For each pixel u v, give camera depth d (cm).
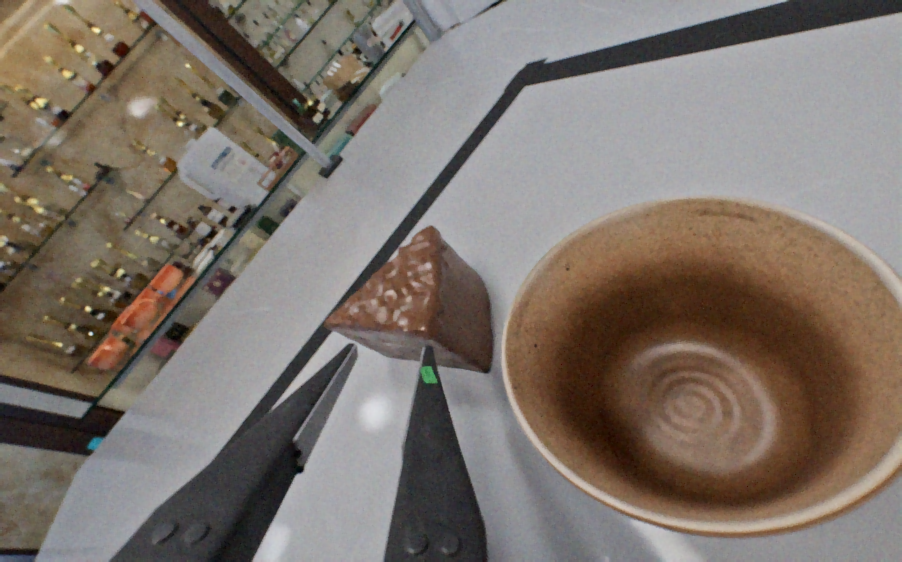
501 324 22.1
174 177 209.1
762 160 17.2
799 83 18.2
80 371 205.7
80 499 60.2
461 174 36.6
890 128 14.6
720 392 12.3
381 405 25.0
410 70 80.3
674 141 21.3
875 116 15.2
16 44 162.5
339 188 63.7
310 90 233.7
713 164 18.8
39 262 189.6
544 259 11.4
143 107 192.3
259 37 210.3
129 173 197.8
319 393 12.5
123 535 40.9
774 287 9.4
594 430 12.1
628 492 8.0
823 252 7.4
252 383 41.2
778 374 11.2
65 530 56.0
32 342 198.4
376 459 22.6
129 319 112.1
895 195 13.3
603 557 12.9
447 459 9.6
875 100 15.5
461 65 57.4
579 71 32.8
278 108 200.6
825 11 19.6
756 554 10.7
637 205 10.2
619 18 33.5
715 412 12.0
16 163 168.3
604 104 27.7
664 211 10.0
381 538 19.2
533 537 14.7
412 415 11.5
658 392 13.4
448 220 33.1
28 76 167.4
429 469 9.2
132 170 198.1
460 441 19.4
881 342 6.5
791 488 8.2
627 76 27.8
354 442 24.7
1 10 157.3
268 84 203.0
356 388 28.0
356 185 58.0
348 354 15.4
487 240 27.7
